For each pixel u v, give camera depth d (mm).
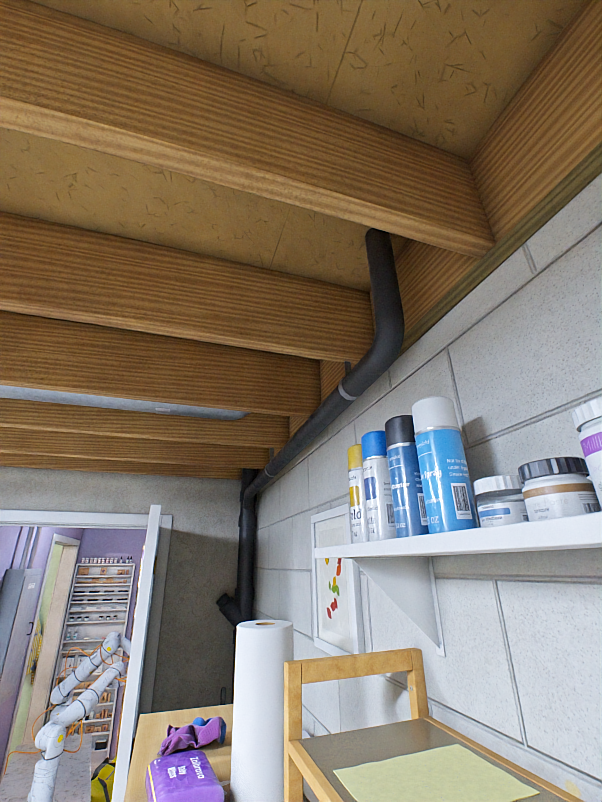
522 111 578
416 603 632
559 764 408
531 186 548
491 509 410
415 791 410
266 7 497
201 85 520
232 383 1241
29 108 405
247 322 870
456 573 604
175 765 637
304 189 509
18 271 738
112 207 784
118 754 985
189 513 2112
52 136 434
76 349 1117
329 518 1089
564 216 490
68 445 1729
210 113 500
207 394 1196
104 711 3490
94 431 1418
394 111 623
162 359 1195
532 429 502
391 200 554
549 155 522
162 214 804
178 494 2134
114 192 752
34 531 2625
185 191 755
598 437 300
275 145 517
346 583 946
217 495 2202
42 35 457
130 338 1188
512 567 505
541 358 502
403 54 549
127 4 489
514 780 422
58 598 3618
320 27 518
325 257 929
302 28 519
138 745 819
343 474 1075
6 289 716
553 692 428
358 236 870
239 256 921
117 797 948
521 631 479
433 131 653
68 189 742
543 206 519
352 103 611
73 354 1108
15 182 723
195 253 903
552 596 446
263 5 495
